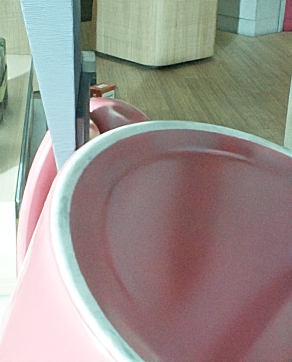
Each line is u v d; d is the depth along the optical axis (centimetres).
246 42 603.5
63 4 13.6
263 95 460.0
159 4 491.5
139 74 497.4
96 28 534.9
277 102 446.7
